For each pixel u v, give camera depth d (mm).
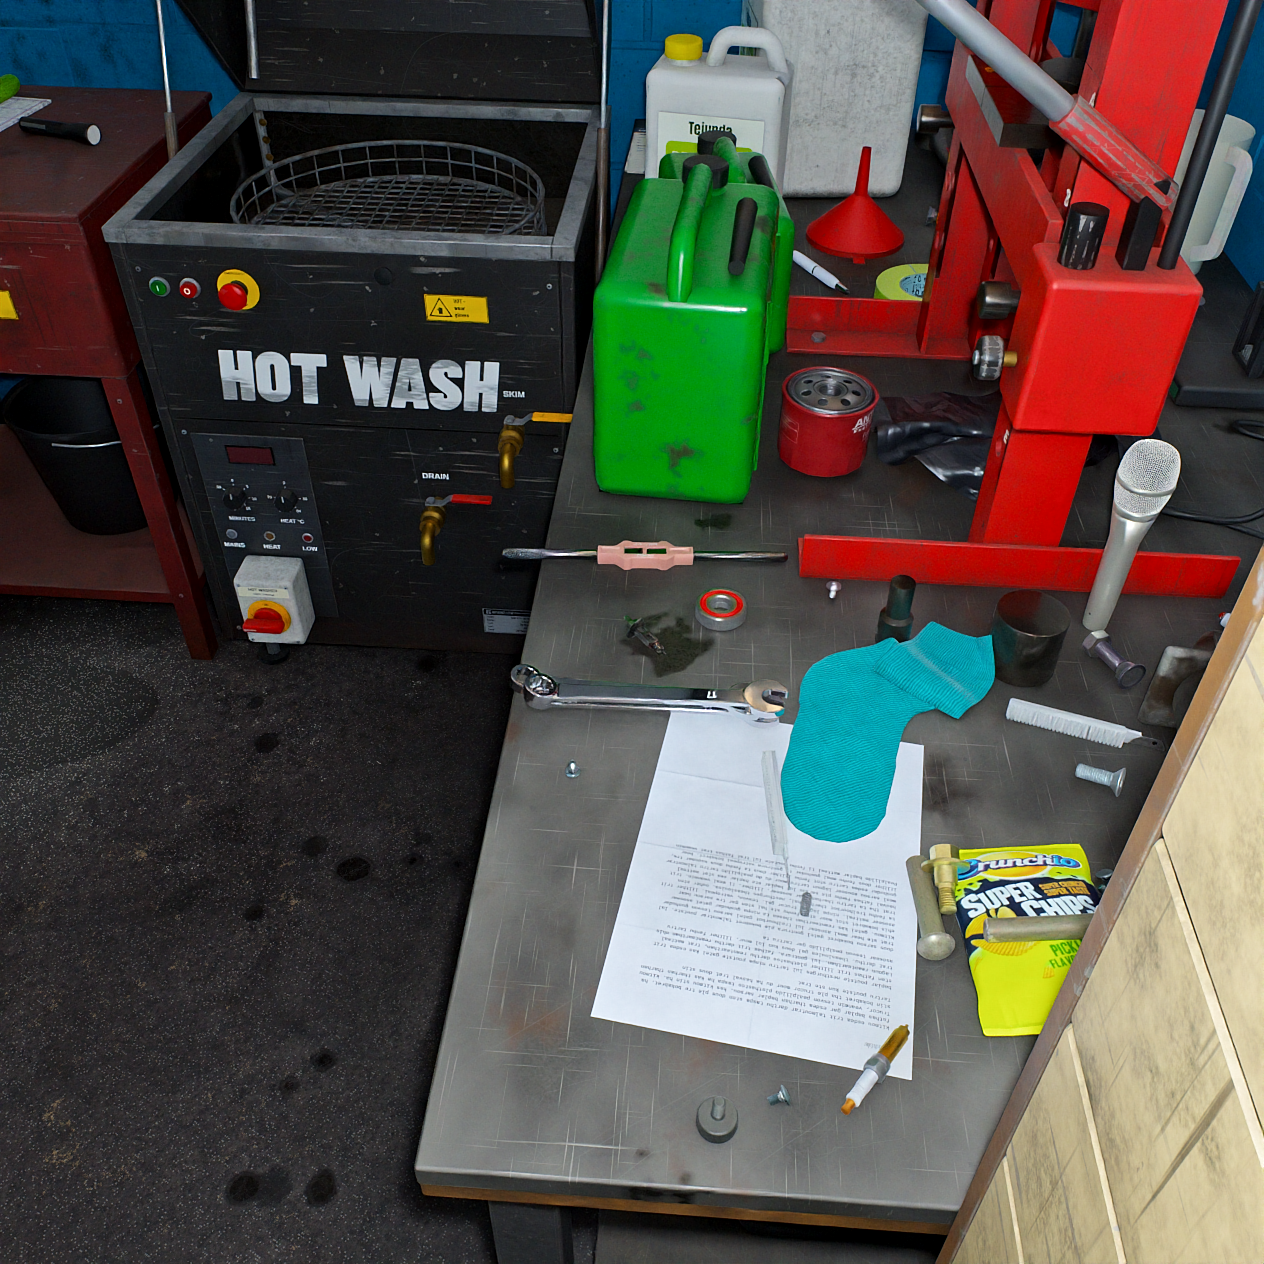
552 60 2044
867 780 933
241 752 2056
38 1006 1682
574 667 1032
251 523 1960
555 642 1057
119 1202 1479
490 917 836
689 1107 732
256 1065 1619
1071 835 898
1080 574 1102
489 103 2056
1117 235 896
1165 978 363
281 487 1907
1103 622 1068
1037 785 936
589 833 894
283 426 1833
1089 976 435
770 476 1261
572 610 1090
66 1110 1568
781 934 828
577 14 2024
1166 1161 355
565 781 933
